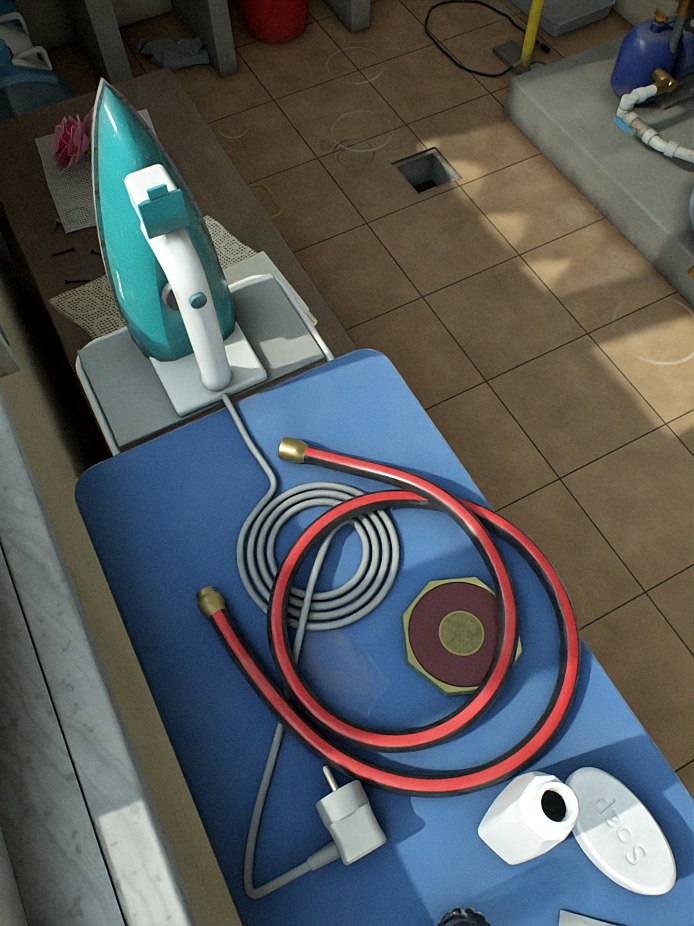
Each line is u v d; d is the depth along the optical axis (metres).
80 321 1.352
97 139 0.624
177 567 0.684
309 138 2.271
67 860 0.463
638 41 1.981
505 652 0.615
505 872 0.563
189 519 0.707
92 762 0.490
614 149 2.048
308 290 1.378
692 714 1.455
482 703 0.598
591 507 1.669
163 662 0.643
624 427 1.766
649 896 0.554
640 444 1.743
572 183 2.152
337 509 0.678
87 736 0.498
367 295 1.973
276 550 0.690
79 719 0.504
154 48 2.431
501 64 2.424
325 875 0.564
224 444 0.745
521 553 0.673
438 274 2.003
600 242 2.047
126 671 0.841
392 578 0.668
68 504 0.991
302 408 0.764
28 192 1.515
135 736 0.727
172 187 0.589
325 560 0.684
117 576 0.681
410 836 0.576
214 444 0.745
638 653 1.513
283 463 0.733
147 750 0.752
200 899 0.676
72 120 1.513
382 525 0.694
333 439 0.745
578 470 1.714
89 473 0.732
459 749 0.605
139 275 0.686
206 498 0.717
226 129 2.298
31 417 1.027
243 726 0.616
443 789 0.576
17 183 1.528
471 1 2.583
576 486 1.695
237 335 0.802
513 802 0.482
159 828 0.479
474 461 1.730
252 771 0.600
